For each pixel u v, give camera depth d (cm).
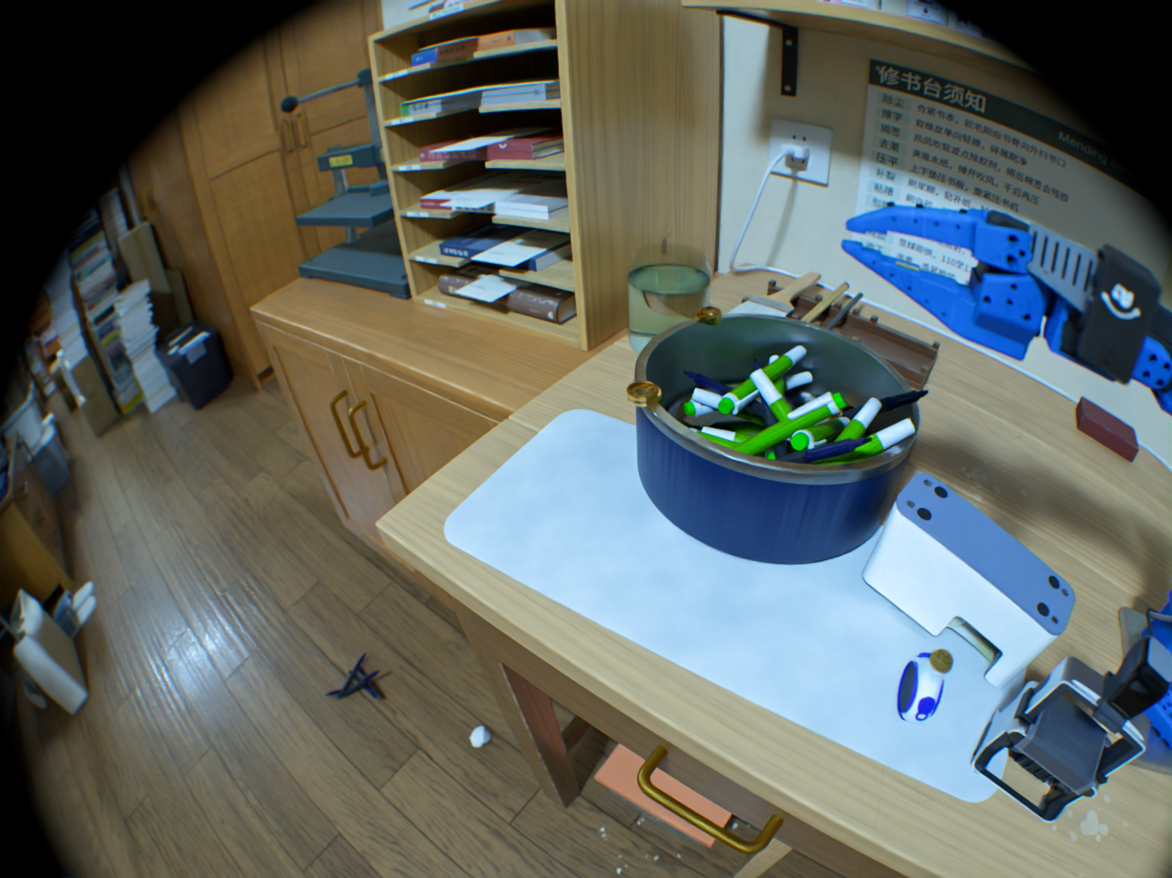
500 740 111.2
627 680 36.1
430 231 72.9
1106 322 12.5
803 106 54.0
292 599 134.0
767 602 39.2
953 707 33.2
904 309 67.2
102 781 96.0
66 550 151.1
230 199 141.5
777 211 68.5
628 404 53.8
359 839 96.6
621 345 61.0
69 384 199.0
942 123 44.4
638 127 50.8
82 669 117.4
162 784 98.8
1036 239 16.3
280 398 196.1
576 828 99.7
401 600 133.2
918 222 19.8
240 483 164.8
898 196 55.8
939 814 29.0
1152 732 28.4
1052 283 16.6
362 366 74.4
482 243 66.9
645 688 35.7
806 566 41.0
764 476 34.7
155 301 207.2
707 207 69.8
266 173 147.2
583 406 53.8
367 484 107.4
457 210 62.1
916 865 27.5
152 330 187.8
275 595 134.9
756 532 38.6
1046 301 17.9
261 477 165.8
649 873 93.9
